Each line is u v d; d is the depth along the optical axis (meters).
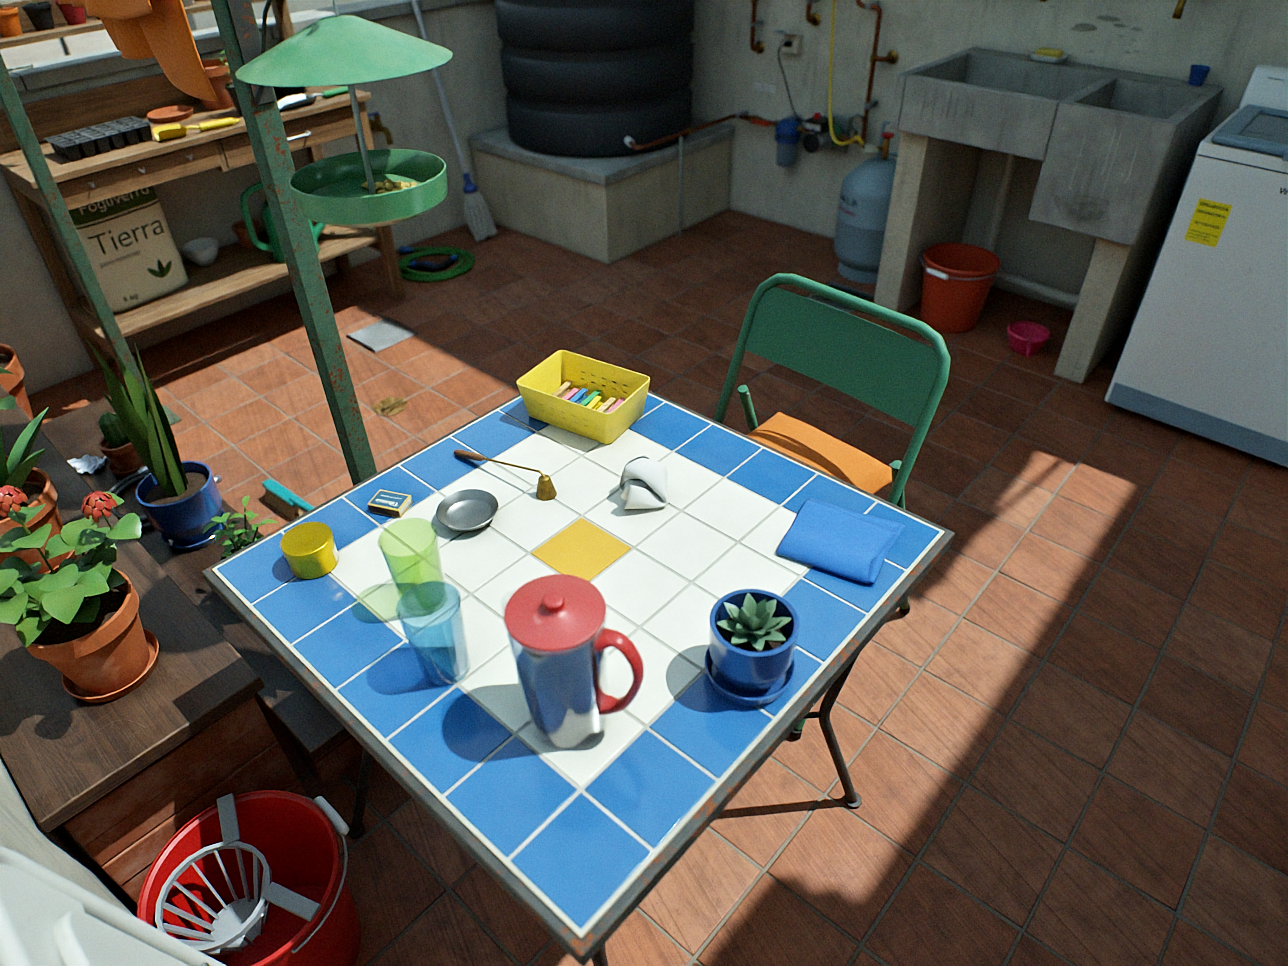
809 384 2.796
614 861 0.789
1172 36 2.542
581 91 3.313
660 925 1.425
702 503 1.205
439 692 0.949
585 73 3.268
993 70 2.861
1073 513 2.254
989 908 1.434
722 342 3.031
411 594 1.072
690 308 3.248
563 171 3.468
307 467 2.482
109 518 1.632
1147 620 1.946
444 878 1.495
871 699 1.789
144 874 1.377
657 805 0.834
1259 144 2.034
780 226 3.899
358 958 1.385
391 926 1.427
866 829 1.555
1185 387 2.437
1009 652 1.882
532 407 1.361
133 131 2.442
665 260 3.611
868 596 1.054
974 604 2.000
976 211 3.262
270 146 1.158
